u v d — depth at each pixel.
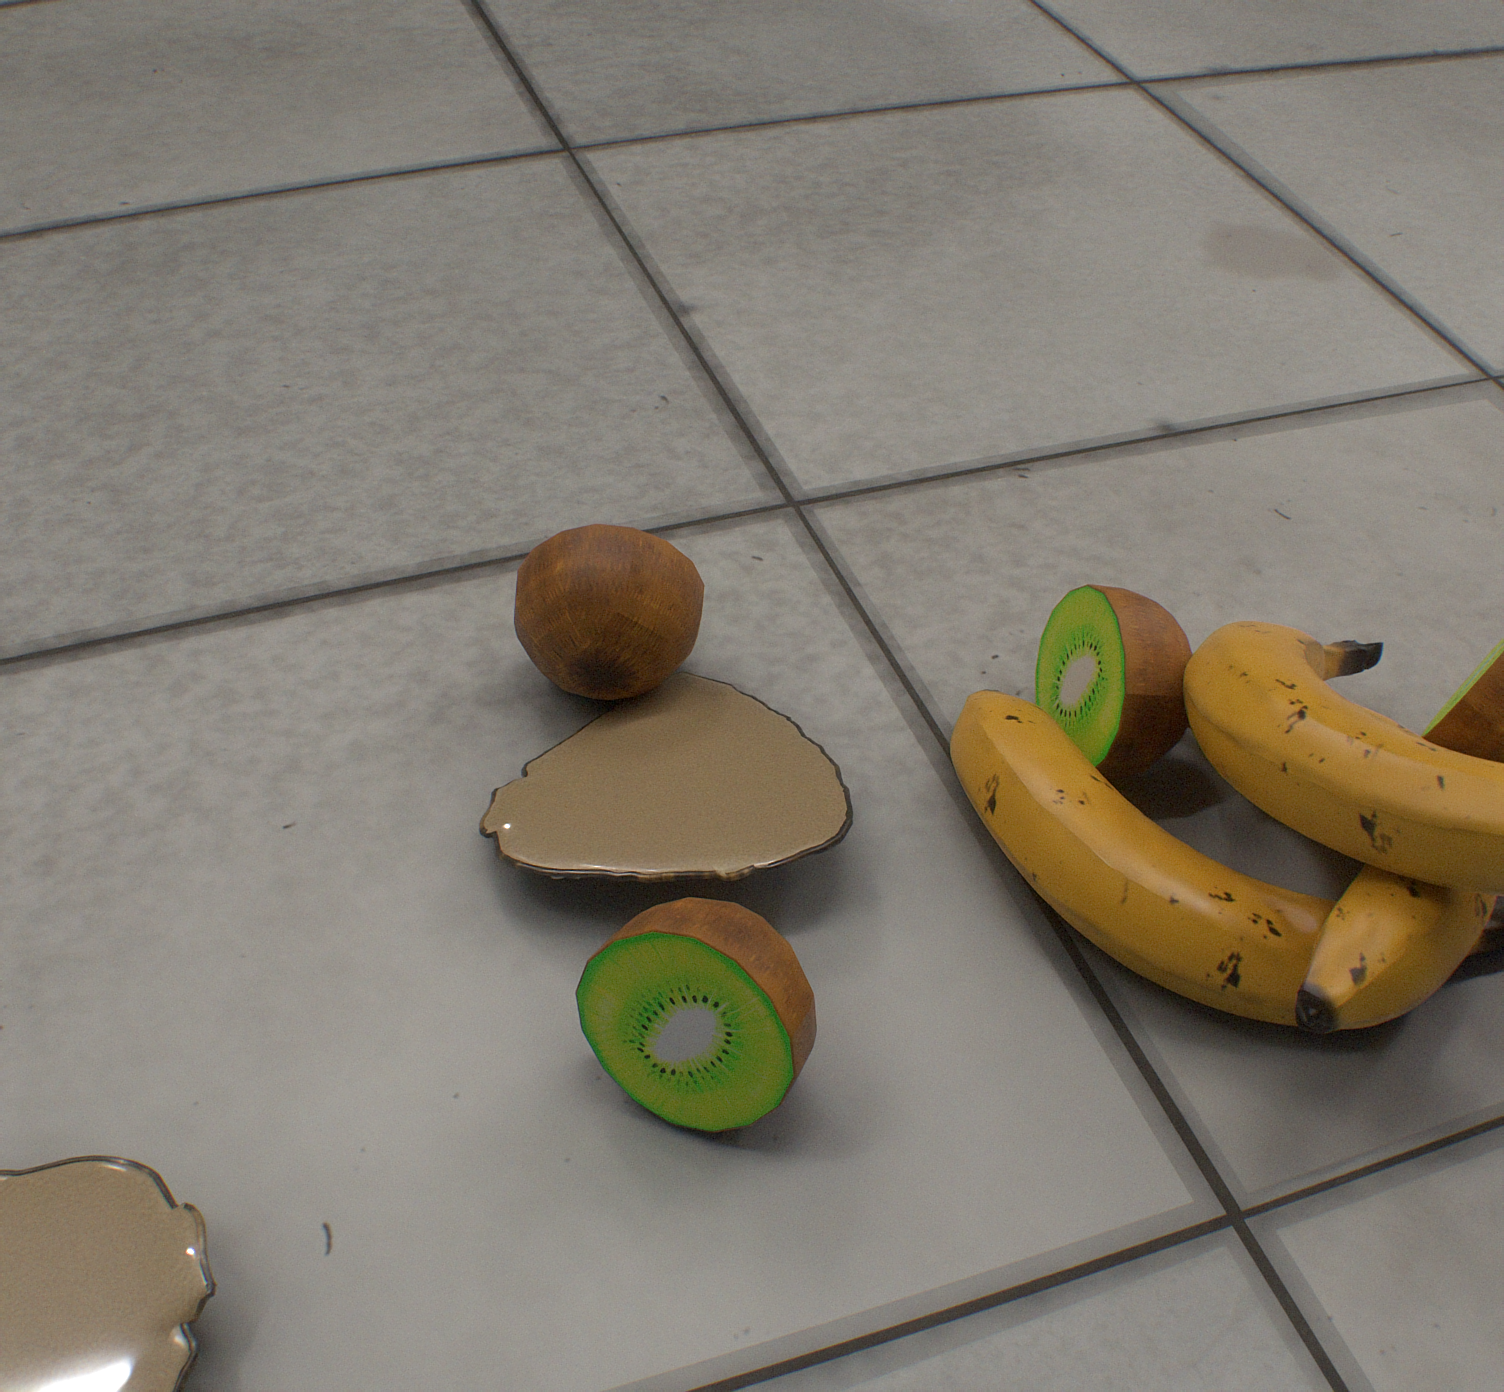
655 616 0.521
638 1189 0.425
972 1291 0.407
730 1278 0.408
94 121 0.859
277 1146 0.430
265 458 0.644
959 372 0.700
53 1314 0.374
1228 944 0.448
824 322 0.725
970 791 0.503
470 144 0.842
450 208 0.792
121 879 0.492
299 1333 0.393
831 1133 0.439
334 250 0.761
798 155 0.841
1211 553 0.618
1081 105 0.897
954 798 0.526
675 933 0.410
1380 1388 0.390
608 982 0.424
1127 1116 0.444
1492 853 0.397
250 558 0.601
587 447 0.654
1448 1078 0.454
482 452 0.650
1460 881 0.405
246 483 0.633
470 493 0.631
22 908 0.483
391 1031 0.457
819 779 0.503
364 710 0.547
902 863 0.506
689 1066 0.425
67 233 0.771
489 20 0.960
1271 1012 0.452
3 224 0.777
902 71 0.921
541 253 0.762
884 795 0.526
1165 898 0.454
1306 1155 0.436
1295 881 0.505
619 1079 0.436
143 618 0.576
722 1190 0.426
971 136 0.863
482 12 0.969
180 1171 0.423
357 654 0.566
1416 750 0.416
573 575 0.518
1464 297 0.764
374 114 0.866
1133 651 0.497
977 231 0.789
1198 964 0.451
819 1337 0.398
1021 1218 0.422
